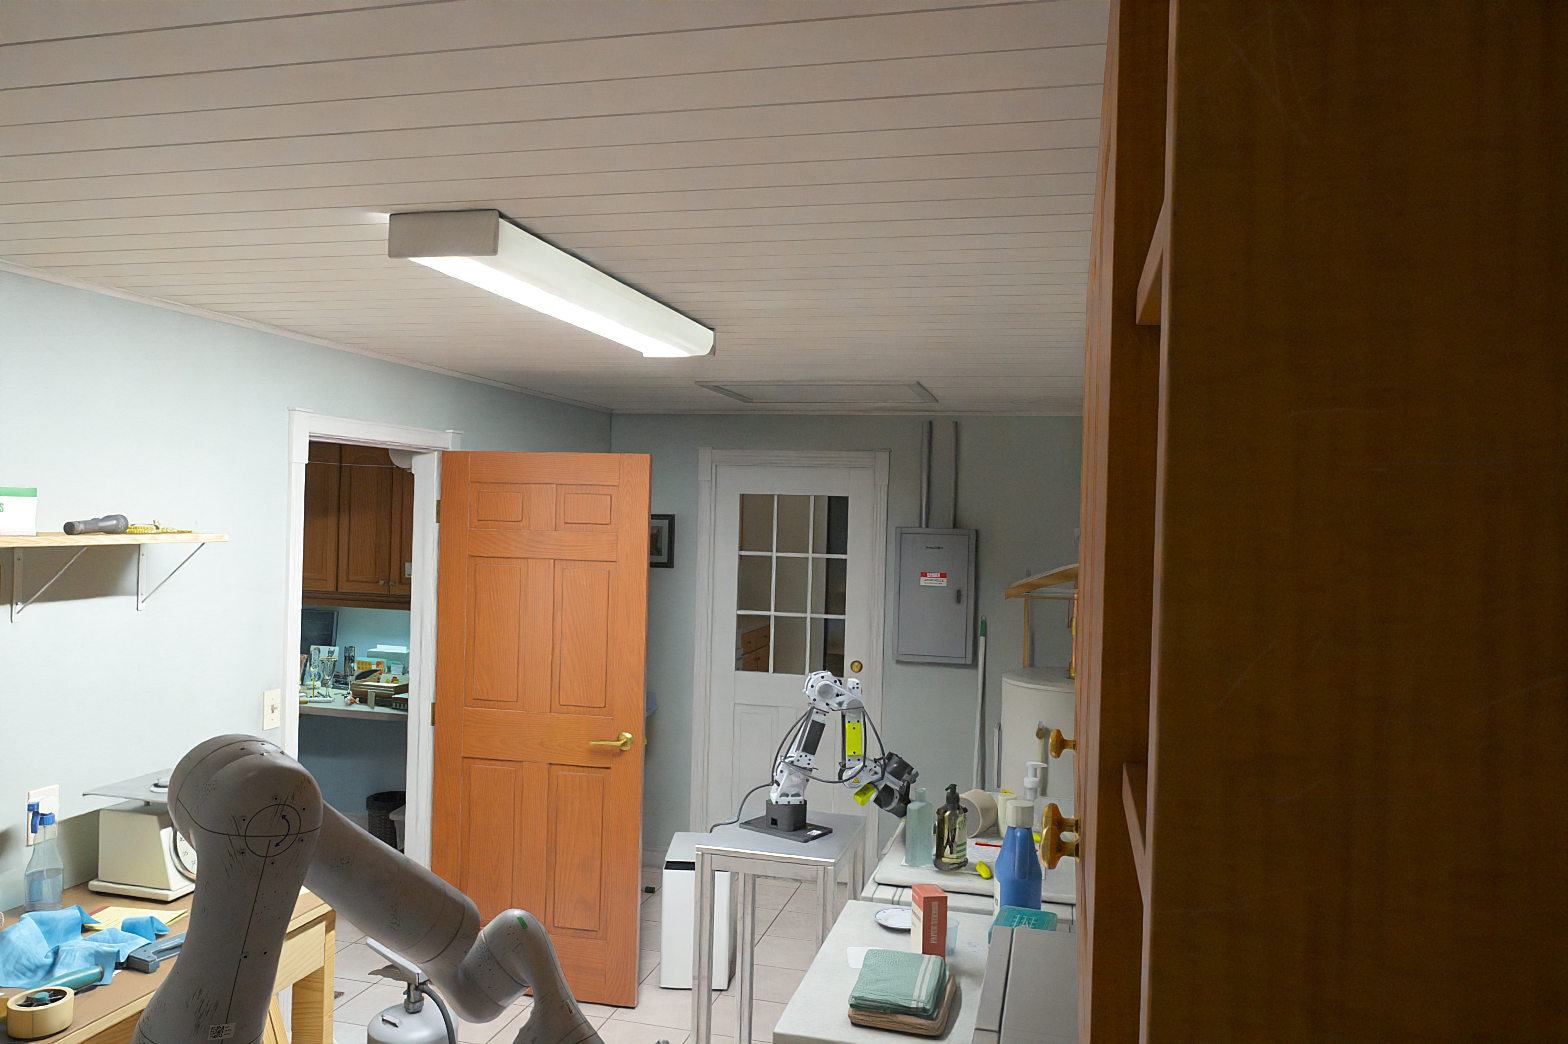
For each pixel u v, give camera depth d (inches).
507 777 162.23
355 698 215.86
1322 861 8.43
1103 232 31.87
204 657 120.43
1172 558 8.70
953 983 81.33
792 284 97.13
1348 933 8.38
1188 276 8.68
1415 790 8.27
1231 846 8.59
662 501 222.64
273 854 32.33
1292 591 8.49
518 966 40.17
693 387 180.88
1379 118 8.35
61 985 80.64
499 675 162.50
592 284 90.48
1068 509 203.36
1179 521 8.69
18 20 46.84
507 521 162.57
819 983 82.75
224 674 123.38
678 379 170.03
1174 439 8.70
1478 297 8.18
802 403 201.90
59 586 102.74
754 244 82.94
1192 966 8.65
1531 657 8.09
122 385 108.97
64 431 102.79
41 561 100.85
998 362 141.98
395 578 222.81
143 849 101.61
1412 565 8.28
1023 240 79.47
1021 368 146.88
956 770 208.16
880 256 85.70
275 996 122.95
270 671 130.56
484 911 162.89
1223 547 8.61
